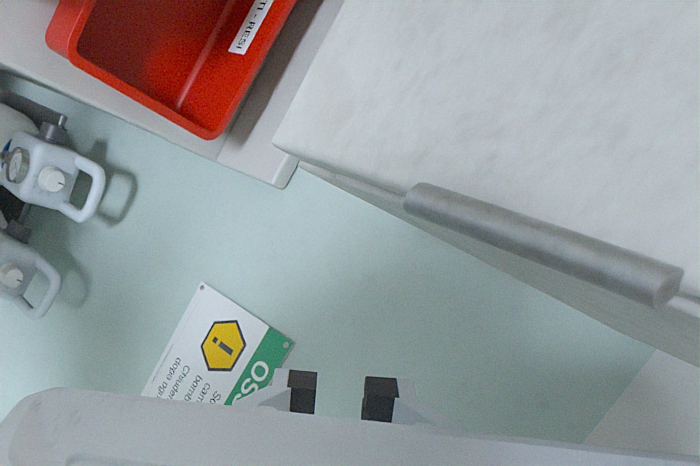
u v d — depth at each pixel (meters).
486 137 0.165
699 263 0.126
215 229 0.701
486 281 0.465
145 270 0.788
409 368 0.500
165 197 0.781
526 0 0.162
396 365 0.509
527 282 0.316
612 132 0.142
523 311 0.441
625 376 0.388
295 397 0.229
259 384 0.610
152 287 0.771
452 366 0.474
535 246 0.146
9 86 1.224
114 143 0.894
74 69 0.588
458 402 0.466
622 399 0.387
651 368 0.378
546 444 0.170
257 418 0.196
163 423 0.199
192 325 0.698
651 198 0.134
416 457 0.171
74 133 0.990
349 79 0.203
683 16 0.134
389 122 0.189
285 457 0.178
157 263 0.771
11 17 0.547
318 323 0.574
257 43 0.574
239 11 0.601
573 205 0.146
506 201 0.158
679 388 0.366
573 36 0.152
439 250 0.497
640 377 0.382
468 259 0.478
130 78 0.609
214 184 0.715
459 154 0.170
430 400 0.482
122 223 0.845
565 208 0.147
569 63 0.152
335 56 0.209
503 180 0.160
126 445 0.191
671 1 0.136
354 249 0.558
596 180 0.143
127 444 0.191
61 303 0.932
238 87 0.582
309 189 0.608
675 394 0.367
